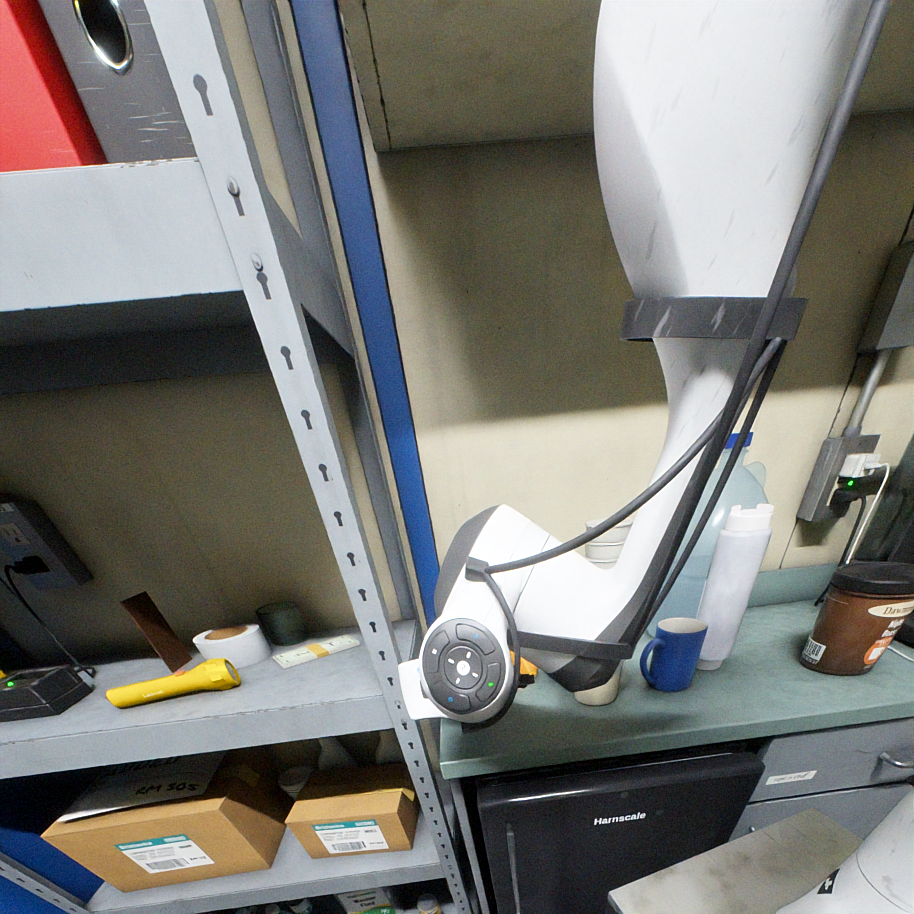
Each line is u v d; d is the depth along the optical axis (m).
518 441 0.682
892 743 0.651
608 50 0.155
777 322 0.192
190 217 0.297
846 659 0.628
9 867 0.743
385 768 0.963
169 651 0.722
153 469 0.651
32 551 0.668
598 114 0.170
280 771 1.112
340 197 0.495
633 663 0.746
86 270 0.307
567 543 0.235
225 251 0.309
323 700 0.593
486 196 0.510
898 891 0.296
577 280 0.567
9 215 0.288
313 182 0.467
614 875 0.745
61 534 0.695
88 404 0.593
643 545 0.276
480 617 0.287
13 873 0.755
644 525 0.270
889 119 0.507
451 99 0.414
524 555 0.298
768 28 0.138
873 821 0.810
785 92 0.148
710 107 0.150
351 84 0.458
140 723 0.584
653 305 0.194
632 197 0.174
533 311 0.582
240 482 0.675
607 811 0.611
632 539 0.281
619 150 0.167
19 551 0.665
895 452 0.759
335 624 0.855
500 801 0.573
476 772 0.575
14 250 0.298
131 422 0.611
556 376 0.632
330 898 1.383
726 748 0.627
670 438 0.238
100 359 0.557
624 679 0.701
